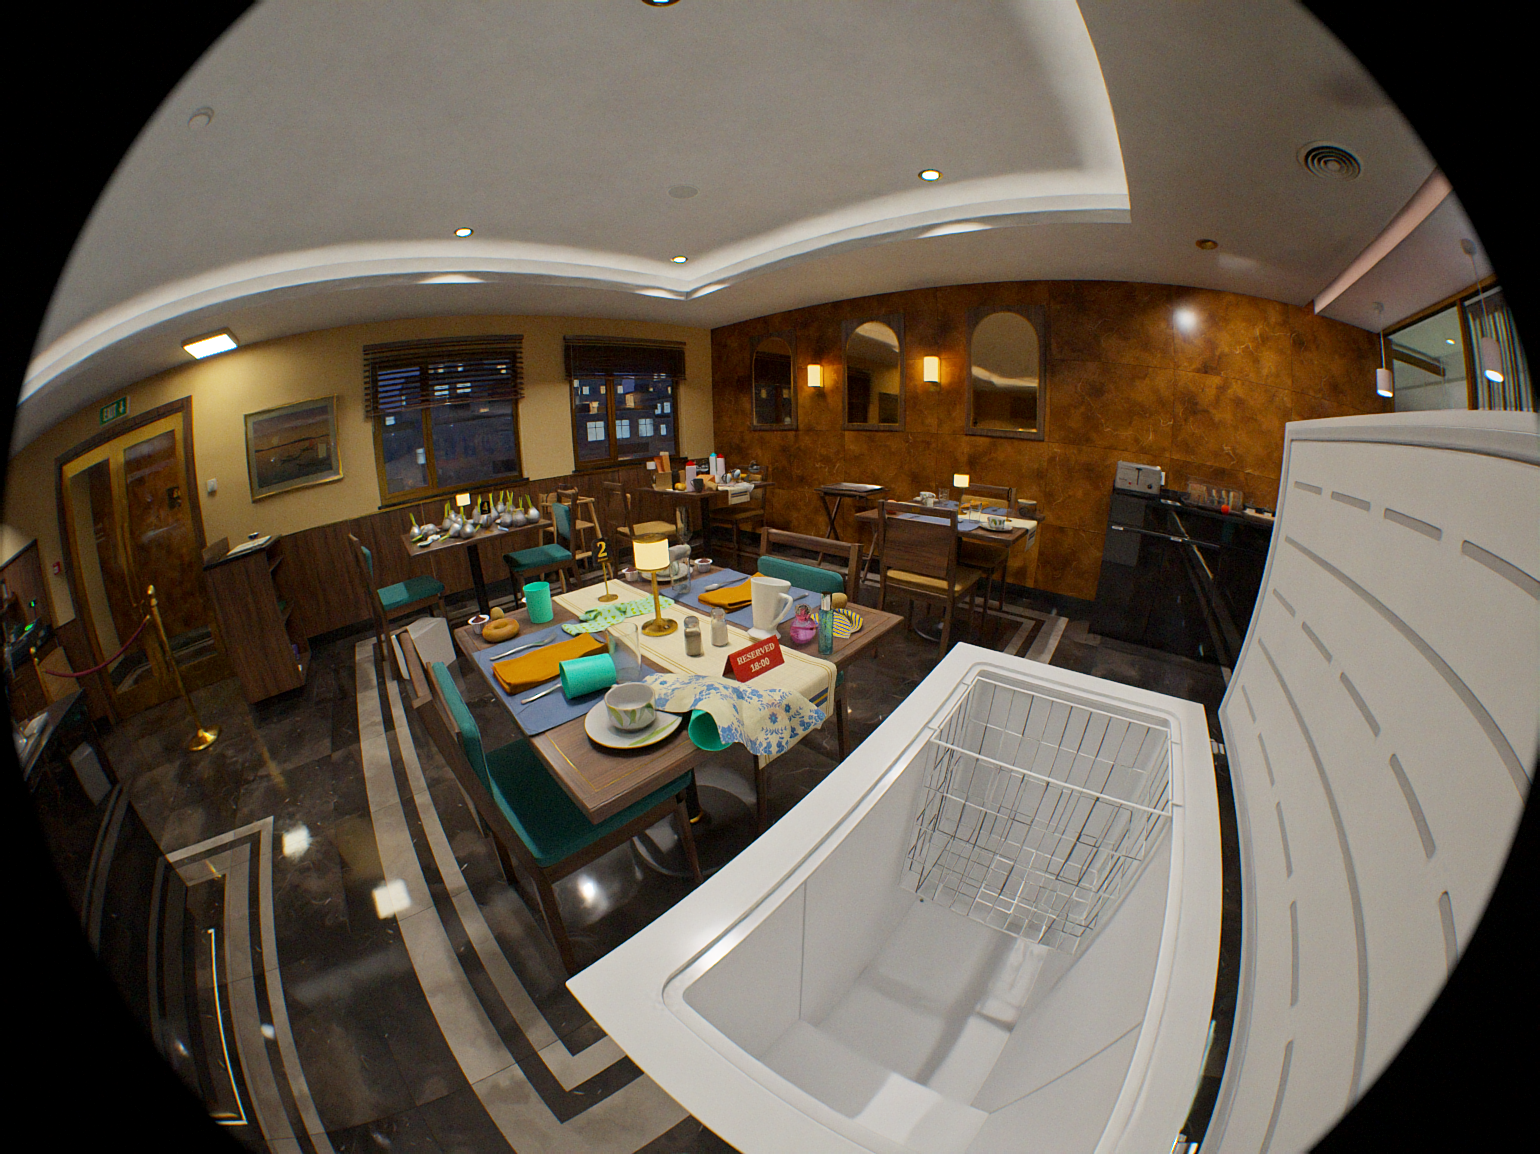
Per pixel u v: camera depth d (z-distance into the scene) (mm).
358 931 754
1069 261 2121
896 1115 390
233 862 701
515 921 976
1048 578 3170
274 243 1002
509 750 1061
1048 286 2548
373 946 731
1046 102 955
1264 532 1733
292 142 484
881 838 611
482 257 2327
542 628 1156
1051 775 789
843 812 515
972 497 3029
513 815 852
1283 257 987
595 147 1417
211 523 1643
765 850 463
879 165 1722
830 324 3830
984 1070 545
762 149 1606
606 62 859
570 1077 572
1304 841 199
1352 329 1055
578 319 3667
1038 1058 372
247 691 1539
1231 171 677
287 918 652
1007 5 508
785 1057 517
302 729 1582
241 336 1401
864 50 877
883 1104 414
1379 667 162
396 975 678
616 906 1088
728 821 1413
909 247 2358
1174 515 2131
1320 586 303
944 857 1012
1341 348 1181
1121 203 1466
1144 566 2331
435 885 1021
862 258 2618
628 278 3224
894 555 2305
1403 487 137
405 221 1511
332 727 1662
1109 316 2338
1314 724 258
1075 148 1203
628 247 2719
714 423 5149
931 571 2184
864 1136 169
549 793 925
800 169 1806
